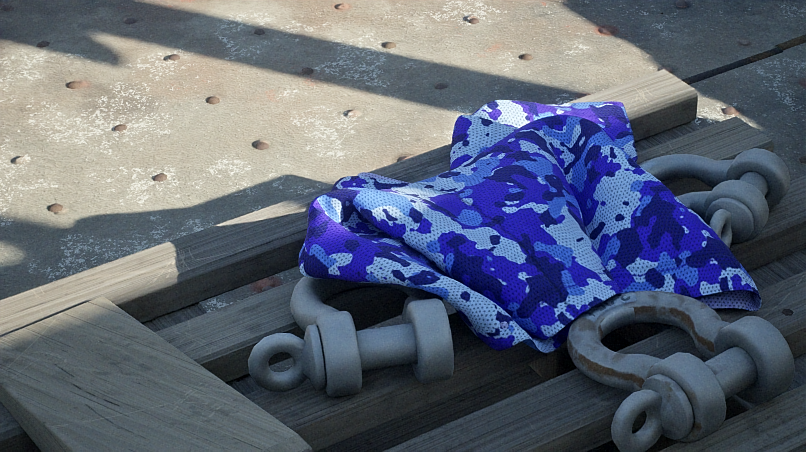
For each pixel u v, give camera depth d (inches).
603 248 34.86
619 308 33.01
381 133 50.46
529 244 33.61
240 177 48.72
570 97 51.86
